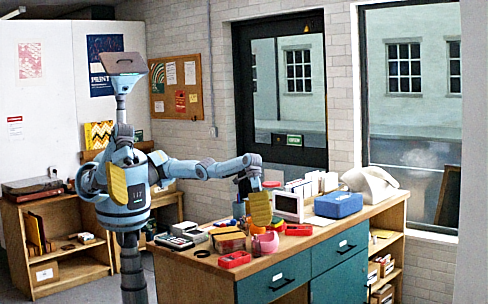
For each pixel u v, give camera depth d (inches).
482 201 48.65
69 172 174.01
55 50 165.88
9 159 156.53
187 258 85.30
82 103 175.89
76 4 193.16
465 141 49.18
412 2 121.08
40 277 150.34
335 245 99.18
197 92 176.23
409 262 128.17
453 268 119.31
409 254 127.90
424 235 124.48
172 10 180.46
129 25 187.86
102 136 180.41
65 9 202.80
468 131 48.80
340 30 133.10
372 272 117.14
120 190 70.00
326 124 145.91
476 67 47.16
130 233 109.87
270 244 84.83
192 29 174.27
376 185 114.23
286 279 87.11
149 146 195.89
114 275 168.65
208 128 173.24
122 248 109.43
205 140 177.61
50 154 167.90
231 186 173.04
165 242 91.34
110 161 77.39
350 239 103.48
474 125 48.24
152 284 160.47
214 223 102.95
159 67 189.43
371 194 113.24
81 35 172.92
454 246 117.66
